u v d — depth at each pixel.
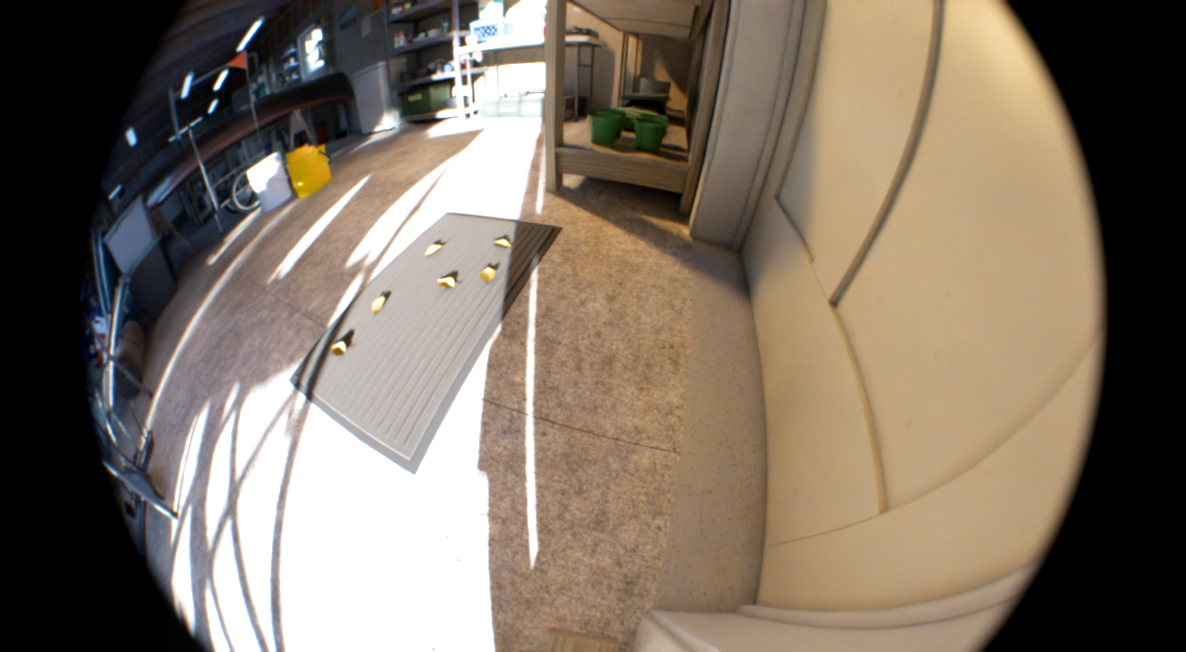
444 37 1.715
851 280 0.314
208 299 0.569
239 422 0.325
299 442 0.355
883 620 0.057
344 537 0.269
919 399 0.158
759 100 0.552
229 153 3.172
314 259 0.759
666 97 1.351
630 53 2.010
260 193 1.063
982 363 0.088
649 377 0.539
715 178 0.737
